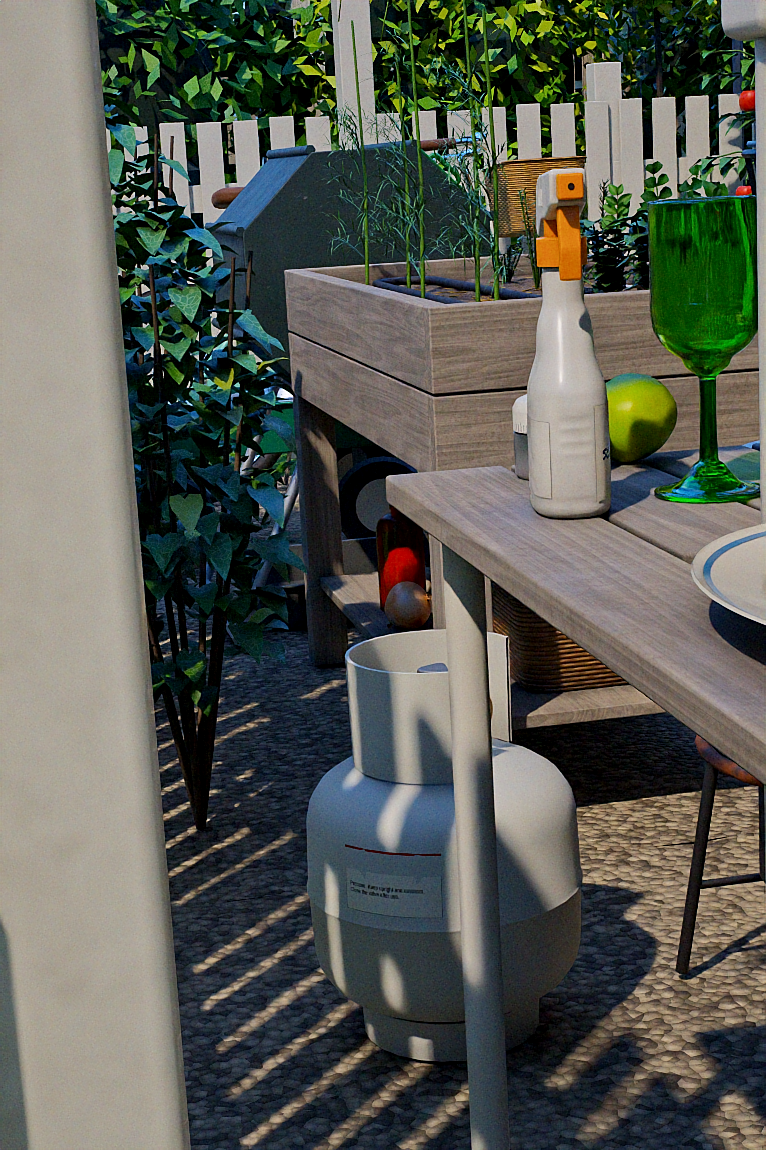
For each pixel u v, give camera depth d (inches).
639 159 246.91
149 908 4.70
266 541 104.12
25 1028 4.69
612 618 38.68
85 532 4.48
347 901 80.78
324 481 147.09
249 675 149.18
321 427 146.21
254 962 94.73
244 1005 89.92
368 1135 77.37
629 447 56.95
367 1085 81.45
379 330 112.92
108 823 4.63
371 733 81.11
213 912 101.39
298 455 147.82
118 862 4.65
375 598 140.10
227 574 98.51
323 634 149.49
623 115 245.35
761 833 83.03
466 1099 79.78
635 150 246.57
